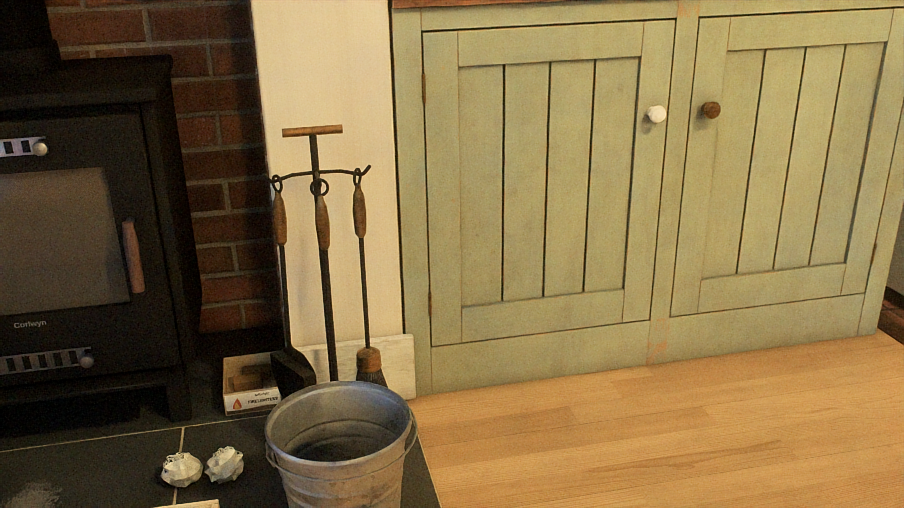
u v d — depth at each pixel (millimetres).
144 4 1670
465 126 1518
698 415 1631
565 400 1688
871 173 1742
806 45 1596
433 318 1649
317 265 1553
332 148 1473
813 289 1827
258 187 1864
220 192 1850
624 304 1734
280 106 1425
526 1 1435
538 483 1451
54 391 1491
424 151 1512
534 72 1508
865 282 1851
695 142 1624
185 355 1570
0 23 1434
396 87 1455
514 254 1642
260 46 1381
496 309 1672
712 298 1777
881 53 1647
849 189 1756
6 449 1562
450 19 1431
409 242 1574
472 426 1611
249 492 1435
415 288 1614
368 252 1565
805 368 1785
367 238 1554
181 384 1609
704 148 1634
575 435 1578
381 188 1522
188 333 1555
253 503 1409
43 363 1489
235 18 1717
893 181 1762
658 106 1549
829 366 1791
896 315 2000
